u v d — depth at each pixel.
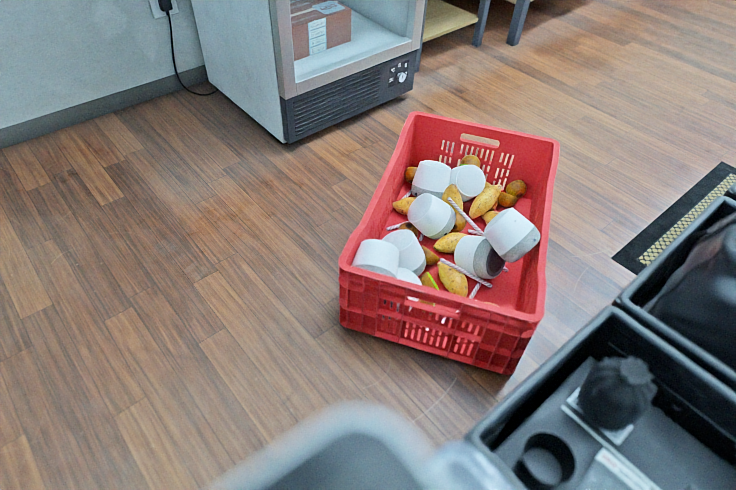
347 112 1.606
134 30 1.563
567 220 1.384
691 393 0.768
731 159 1.605
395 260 1.018
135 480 0.886
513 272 1.228
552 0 2.457
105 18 1.490
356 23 1.692
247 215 1.353
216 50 1.604
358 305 1.052
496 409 0.685
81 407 0.973
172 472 0.897
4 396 0.983
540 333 1.127
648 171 1.548
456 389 1.026
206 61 1.711
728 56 2.103
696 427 0.791
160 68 1.687
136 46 1.595
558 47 2.110
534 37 2.168
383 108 1.741
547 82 1.904
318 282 1.204
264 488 0.172
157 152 1.527
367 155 1.554
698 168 1.567
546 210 1.132
